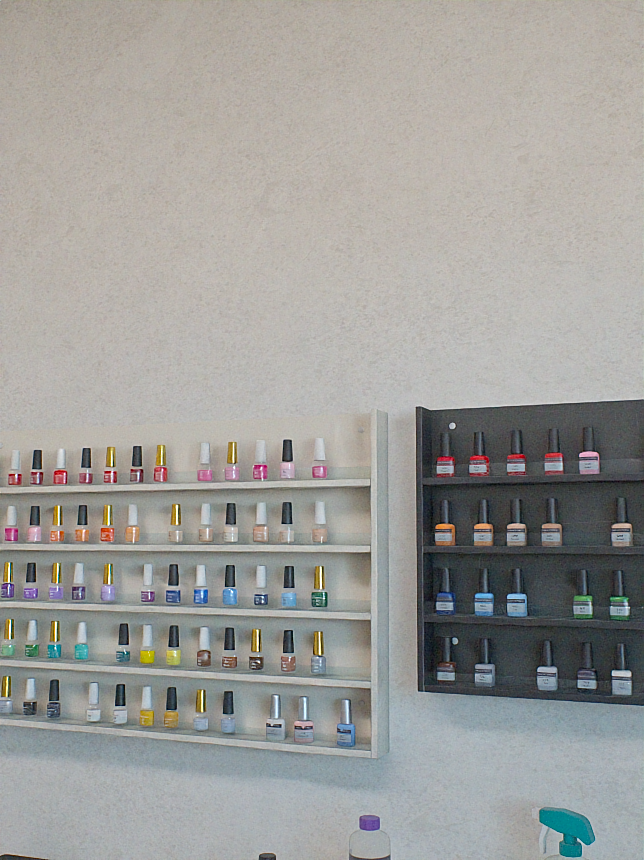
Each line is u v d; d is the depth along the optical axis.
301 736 1.769
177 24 2.083
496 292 1.757
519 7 1.795
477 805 1.679
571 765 1.627
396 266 1.836
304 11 1.968
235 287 1.964
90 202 2.124
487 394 1.745
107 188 2.110
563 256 1.718
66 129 2.169
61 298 2.128
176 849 1.889
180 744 1.908
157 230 2.050
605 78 1.721
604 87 1.720
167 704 1.882
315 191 1.917
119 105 2.120
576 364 1.690
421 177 1.835
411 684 1.744
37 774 2.027
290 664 1.791
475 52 1.819
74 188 2.144
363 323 1.850
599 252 1.695
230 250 1.977
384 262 1.846
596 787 1.608
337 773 1.780
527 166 1.759
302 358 1.892
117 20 2.146
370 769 1.757
